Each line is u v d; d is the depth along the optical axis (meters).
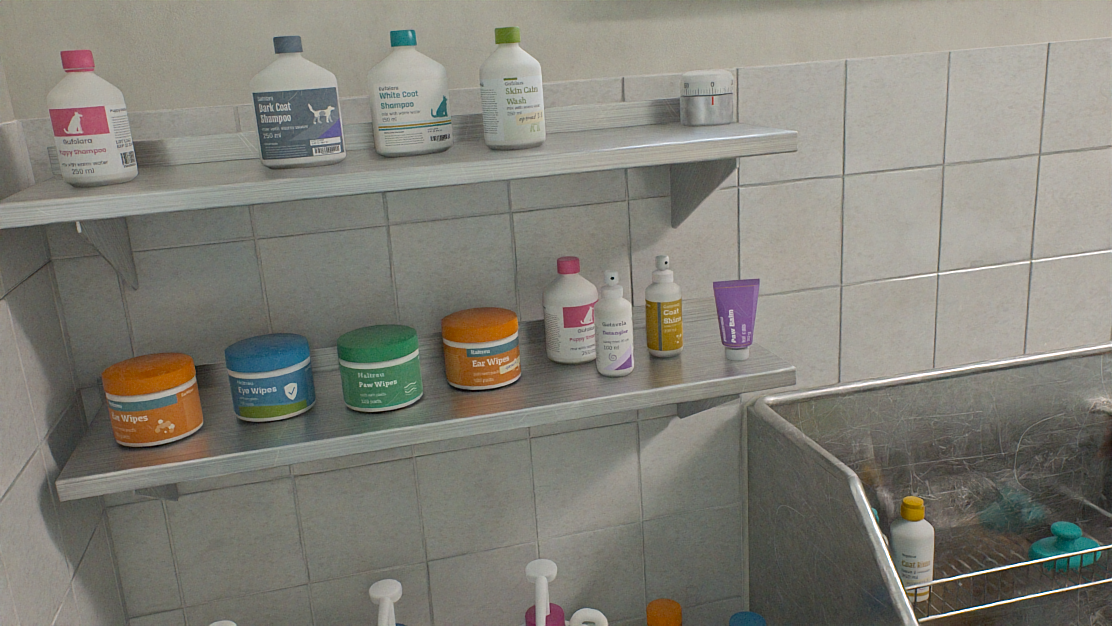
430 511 1.233
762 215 1.244
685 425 1.295
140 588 1.163
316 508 1.193
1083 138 1.335
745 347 1.095
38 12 0.990
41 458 0.923
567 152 0.933
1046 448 1.435
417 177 0.901
